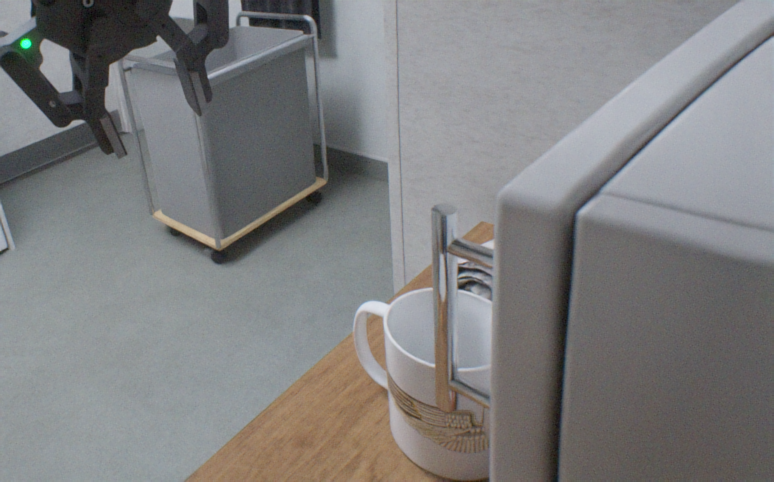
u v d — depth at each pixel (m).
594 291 0.233
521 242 0.248
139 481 1.504
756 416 0.213
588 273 0.232
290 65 2.236
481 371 0.388
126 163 3.224
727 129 0.264
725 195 0.223
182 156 2.167
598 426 0.254
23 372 1.912
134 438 1.620
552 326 0.254
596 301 0.234
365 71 2.493
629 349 0.232
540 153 0.652
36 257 2.510
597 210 0.225
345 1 2.441
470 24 0.656
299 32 2.281
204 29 0.374
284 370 1.748
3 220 2.538
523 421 0.282
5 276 2.420
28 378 1.885
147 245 2.455
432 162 0.755
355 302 1.961
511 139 0.670
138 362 1.868
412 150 0.771
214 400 1.690
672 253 0.209
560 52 0.601
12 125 3.197
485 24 0.644
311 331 1.872
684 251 0.206
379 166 2.618
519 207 0.244
